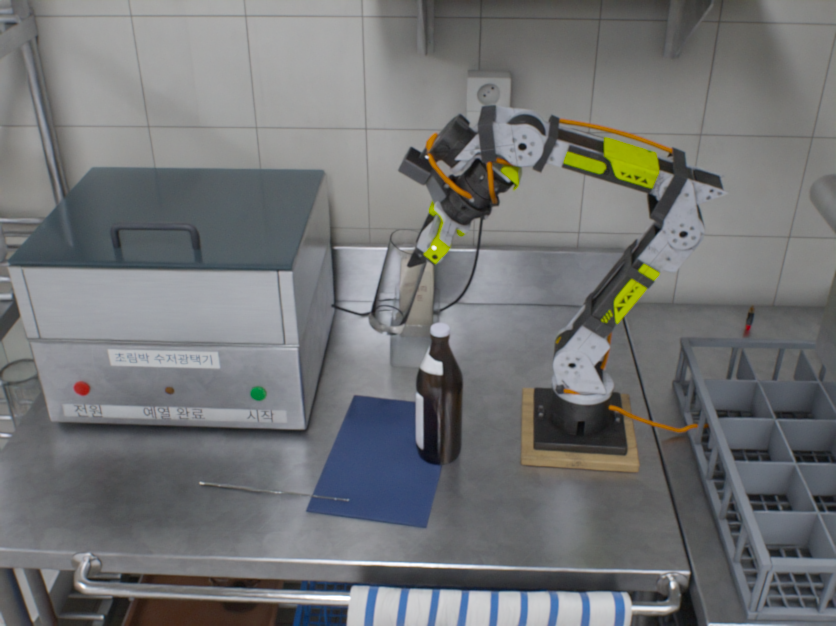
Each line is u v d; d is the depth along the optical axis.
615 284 1.260
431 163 1.220
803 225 1.681
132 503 1.301
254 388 1.379
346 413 1.477
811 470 1.246
